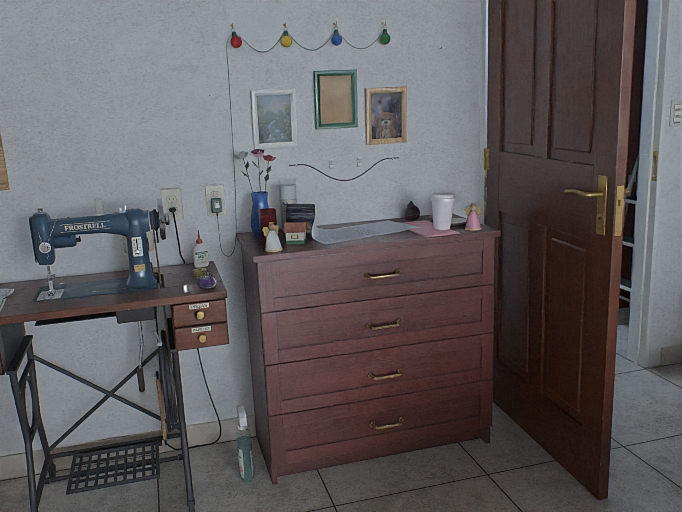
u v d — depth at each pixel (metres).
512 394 2.777
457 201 2.813
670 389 3.032
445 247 2.386
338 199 2.670
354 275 2.322
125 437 2.632
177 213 2.476
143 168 2.443
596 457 2.224
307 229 2.418
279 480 2.450
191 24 2.383
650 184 3.104
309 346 2.325
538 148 2.392
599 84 2.017
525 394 2.666
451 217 2.457
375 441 2.479
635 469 2.421
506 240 2.706
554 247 2.360
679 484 2.321
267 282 2.234
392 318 2.398
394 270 2.360
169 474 2.520
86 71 2.323
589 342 2.199
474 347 2.508
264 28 2.453
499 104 2.642
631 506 2.212
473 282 2.447
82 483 2.486
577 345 2.279
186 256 2.555
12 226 2.365
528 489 2.330
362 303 2.345
